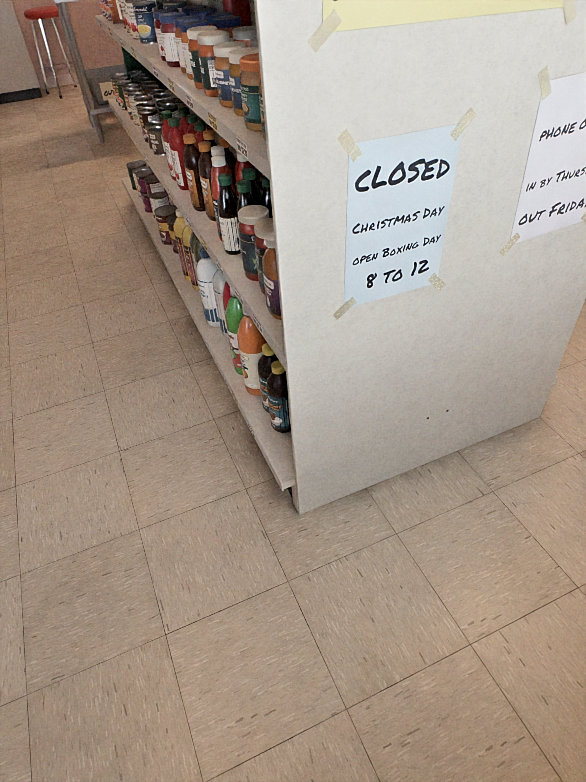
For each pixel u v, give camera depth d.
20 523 1.411
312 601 1.210
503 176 0.948
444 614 1.171
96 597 1.246
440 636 1.137
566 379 1.700
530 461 1.468
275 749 1.001
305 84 0.710
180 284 1.995
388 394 1.211
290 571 1.267
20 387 1.822
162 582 1.265
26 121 4.253
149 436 1.618
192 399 1.729
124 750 1.014
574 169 1.005
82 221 2.787
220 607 1.212
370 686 1.073
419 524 1.342
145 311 2.125
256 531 1.353
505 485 1.414
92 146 3.689
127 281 2.306
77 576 1.288
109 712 1.064
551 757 0.967
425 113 0.808
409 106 0.791
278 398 1.317
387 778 0.958
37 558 1.330
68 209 2.912
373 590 1.221
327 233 0.873
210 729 1.032
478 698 1.045
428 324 1.116
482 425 1.474
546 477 1.425
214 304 1.715
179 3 1.659
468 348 1.225
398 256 0.963
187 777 0.976
